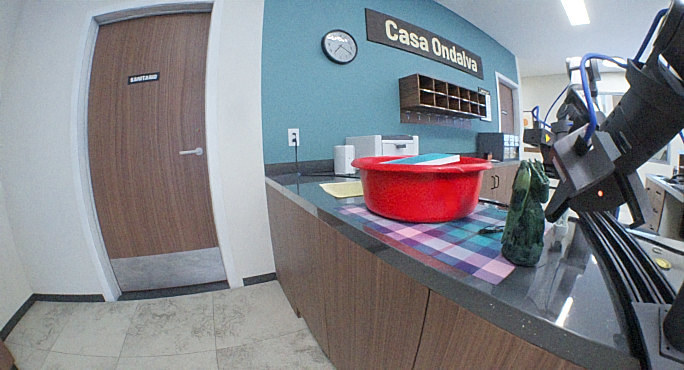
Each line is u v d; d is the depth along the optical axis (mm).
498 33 2547
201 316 1145
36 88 582
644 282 104
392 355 424
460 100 2091
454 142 2414
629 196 97
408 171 453
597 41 1619
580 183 107
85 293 922
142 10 939
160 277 1329
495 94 2828
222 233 1421
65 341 506
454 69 2308
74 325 661
